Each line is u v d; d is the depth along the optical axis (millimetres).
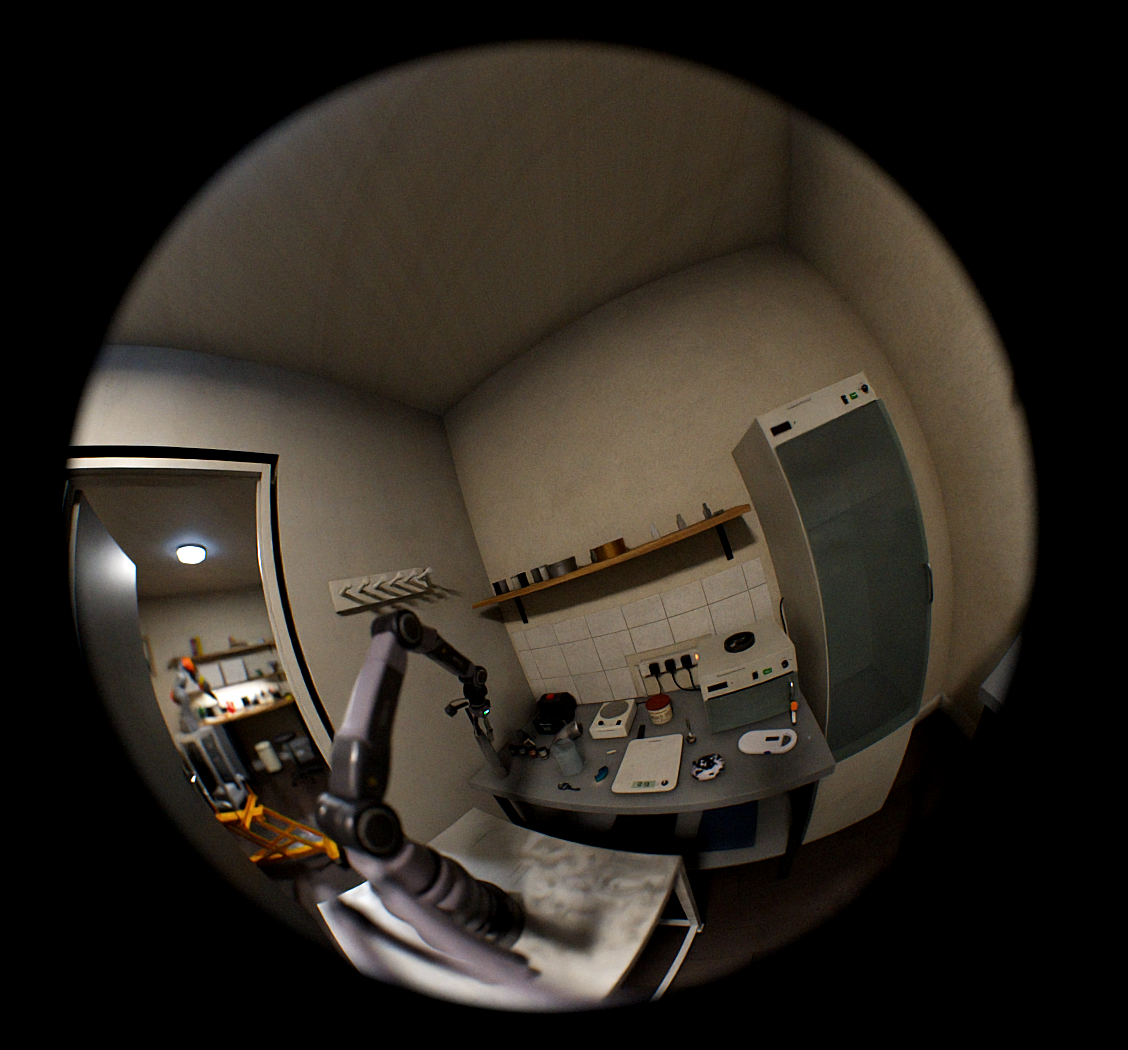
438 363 1010
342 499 752
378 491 895
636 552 759
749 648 586
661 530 912
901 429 423
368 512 831
